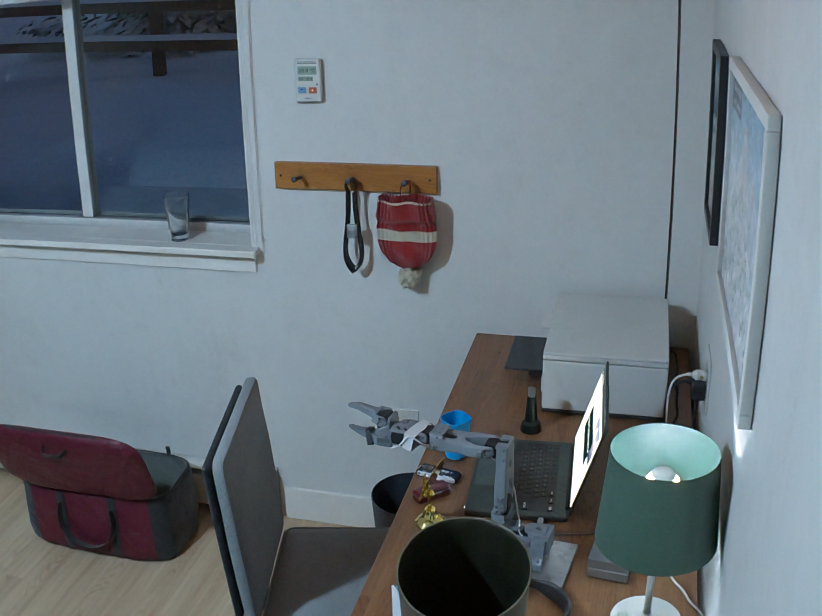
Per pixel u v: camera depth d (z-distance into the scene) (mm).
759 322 1288
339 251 3019
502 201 2829
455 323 3001
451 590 1558
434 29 2705
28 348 3487
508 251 2877
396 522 2055
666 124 2626
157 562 3167
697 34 2519
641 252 2771
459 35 2693
